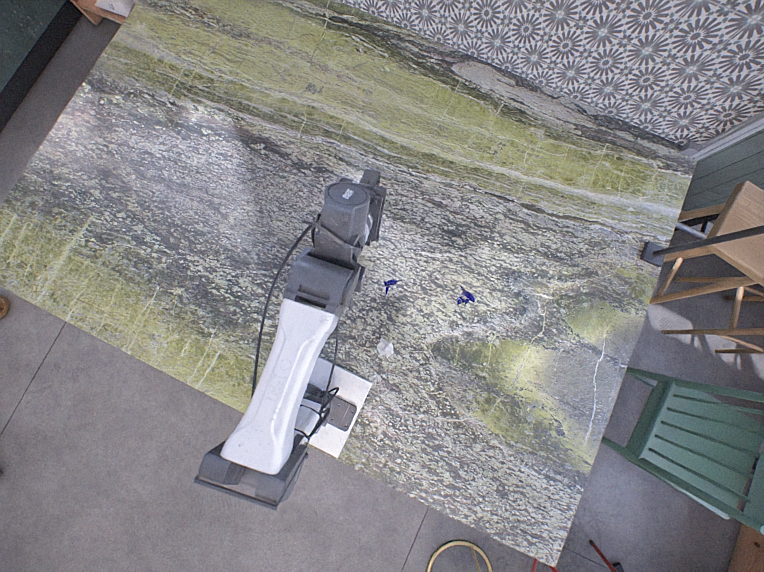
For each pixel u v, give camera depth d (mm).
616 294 778
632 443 1149
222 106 841
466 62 864
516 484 716
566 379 749
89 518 1456
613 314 771
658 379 1186
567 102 850
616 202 811
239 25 876
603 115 845
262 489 271
